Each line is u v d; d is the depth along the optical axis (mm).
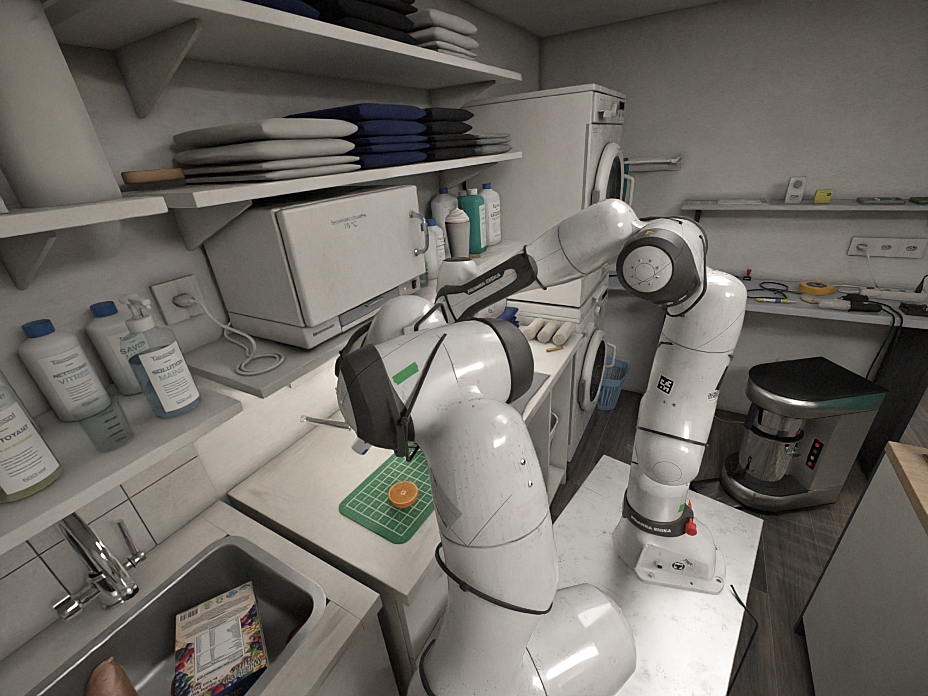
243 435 1087
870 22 1693
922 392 1788
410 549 878
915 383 1810
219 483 1050
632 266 588
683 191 2266
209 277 944
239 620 810
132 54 707
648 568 851
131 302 611
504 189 1724
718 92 2020
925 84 1690
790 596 1589
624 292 2660
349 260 882
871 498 1126
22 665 722
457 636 375
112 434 604
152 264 841
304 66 975
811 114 1892
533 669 386
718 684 676
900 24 1657
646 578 835
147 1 531
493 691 353
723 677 684
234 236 823
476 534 342
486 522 338
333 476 1095
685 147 2178
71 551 793
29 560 744
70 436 655
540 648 399
